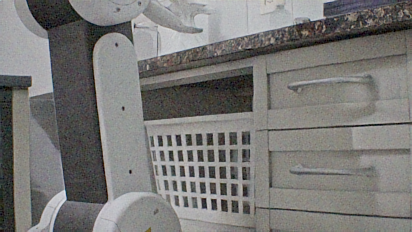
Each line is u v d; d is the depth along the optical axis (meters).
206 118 1.339
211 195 1.378
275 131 1.087
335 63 0.977
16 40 1.996
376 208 0.906
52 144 2.071
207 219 1.400
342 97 0.974
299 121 1.040
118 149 0.908
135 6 0.900
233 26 1.977
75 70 0.909
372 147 0.915
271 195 1.094
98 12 0.852
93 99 0.891
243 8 1.938
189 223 1.379
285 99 1.078
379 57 0.907
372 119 0.915
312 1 1.699
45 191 2.045
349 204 0.949
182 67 1.306
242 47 1.099
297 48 1.071
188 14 1.942
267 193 1.102
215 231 1.272
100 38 0.900
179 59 1.256
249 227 1.286
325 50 0.993
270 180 1.102
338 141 0.970
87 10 0.856
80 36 0.892
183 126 1.435
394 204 0.879
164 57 1.300
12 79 1.479
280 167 1.087
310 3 1.705
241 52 1.111
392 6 0.836
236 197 1.309
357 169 0.904
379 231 0.900
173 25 1.390
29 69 2.025
